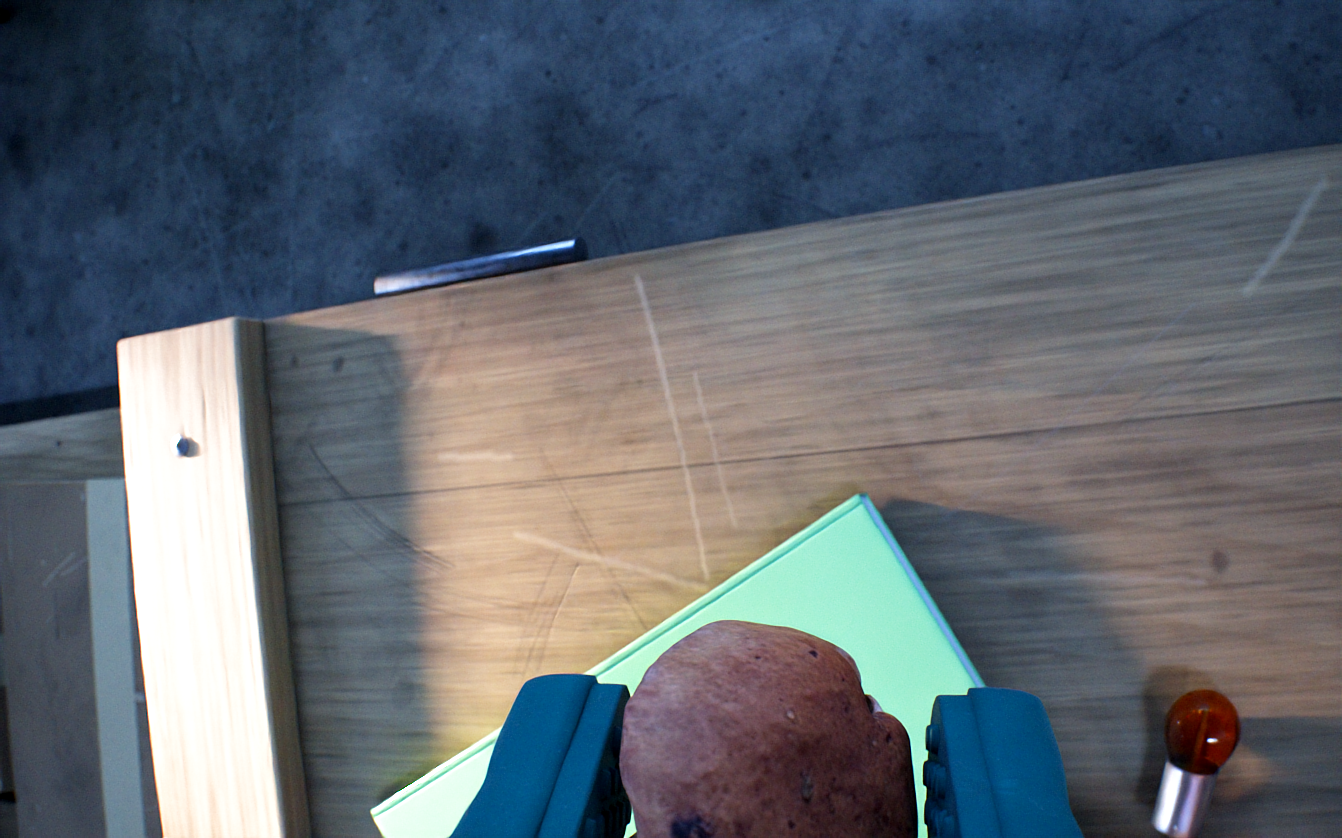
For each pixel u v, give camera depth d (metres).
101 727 1.048
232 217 1.481
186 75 1.516
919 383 0.418
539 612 0.473
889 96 1.171
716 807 0.114
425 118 1.372
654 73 1.265
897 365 0.421
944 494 0.414
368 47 1.404
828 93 1.195
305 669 0.516
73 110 1.598
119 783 1.040
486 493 0.482
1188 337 0.384
